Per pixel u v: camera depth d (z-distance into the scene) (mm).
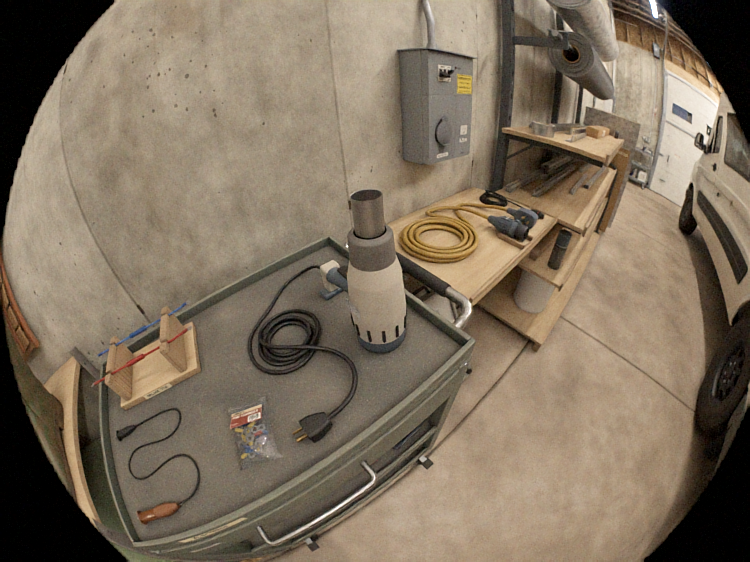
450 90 581
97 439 320
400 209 841
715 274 1477
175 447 252
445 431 1012
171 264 439
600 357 1166
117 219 315
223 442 274
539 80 1038
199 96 326
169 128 318
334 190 644
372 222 270
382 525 705
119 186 294
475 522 675
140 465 208
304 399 336
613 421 859
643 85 2566
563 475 742
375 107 589
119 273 354
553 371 1165
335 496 491
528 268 1121
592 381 1066
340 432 298
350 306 346
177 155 356
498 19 644
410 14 474
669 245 2001
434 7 493
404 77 566
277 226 586
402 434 370
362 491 282
